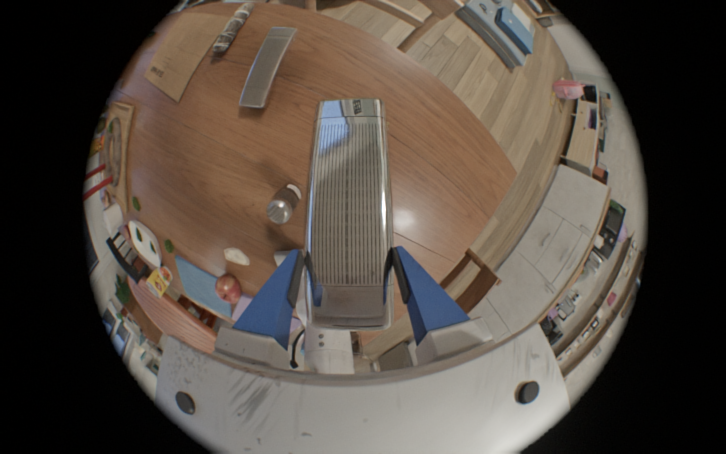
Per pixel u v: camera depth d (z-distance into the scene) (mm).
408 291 72
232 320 448
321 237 96
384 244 96
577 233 804
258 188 291
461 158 320
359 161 104
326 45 201
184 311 435
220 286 307
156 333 862
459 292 1745
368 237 97
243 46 165
